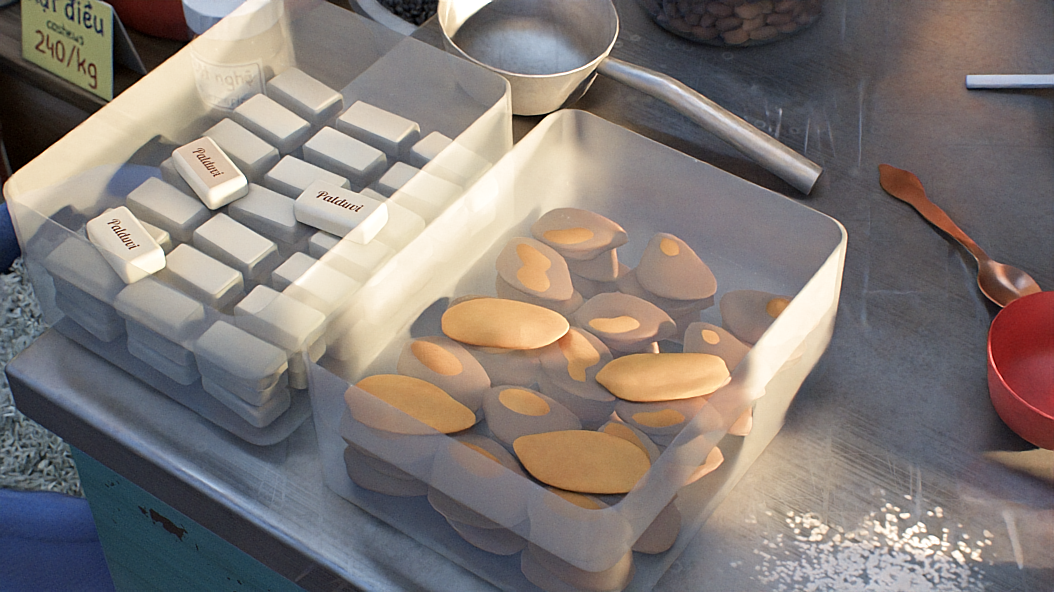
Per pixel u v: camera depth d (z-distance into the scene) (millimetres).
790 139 821
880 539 658
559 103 821
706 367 665
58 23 1268
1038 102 836
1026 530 659
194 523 747
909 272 757
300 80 801
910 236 773
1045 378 707
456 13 843
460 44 852
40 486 1033
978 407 703
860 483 677
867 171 804
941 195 792
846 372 718
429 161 761
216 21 1174
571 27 860
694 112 796
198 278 712
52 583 1033
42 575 1029
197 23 1183
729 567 651
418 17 1229
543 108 820
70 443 736
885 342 729
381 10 1168
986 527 661
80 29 1256
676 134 825
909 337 731
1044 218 779
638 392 661
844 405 705
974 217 781
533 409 660
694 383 660
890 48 868
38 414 738
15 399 743
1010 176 800
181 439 701
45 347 739
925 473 680
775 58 864
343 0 1349
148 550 797
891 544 657
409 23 1158
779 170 789
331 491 681
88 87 1276
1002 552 652
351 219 719
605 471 631
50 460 1049
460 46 851
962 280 753
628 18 890
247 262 719
